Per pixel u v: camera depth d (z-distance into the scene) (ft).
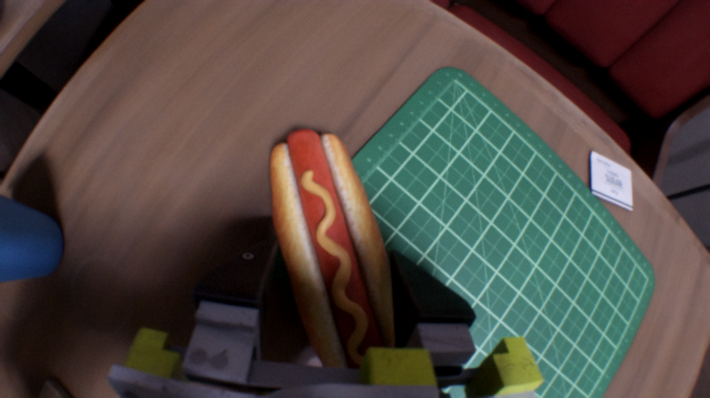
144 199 0.675
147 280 0.638
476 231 0.717
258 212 0.695
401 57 0.810
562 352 0.672
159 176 0.690
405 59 0.810
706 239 2.746
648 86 1.652
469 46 0.842
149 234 0.660
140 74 0.740
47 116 0.693
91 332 0.593
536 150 0.779
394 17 0.840
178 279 0.647
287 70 0.773
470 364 0.652
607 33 1.609
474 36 0.856
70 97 0.709
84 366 0.570
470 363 0.652
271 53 0.781
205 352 0.313
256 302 0.363
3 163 2.904
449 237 0.709
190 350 0.310
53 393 0.507
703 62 1.219
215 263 0.663
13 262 0.437
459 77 0.801
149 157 0.697
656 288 0.745
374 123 0.762
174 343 0.615
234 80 0.756
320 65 0.784
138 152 0.696
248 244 0.678
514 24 2.256
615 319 0.701
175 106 0.729
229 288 0.373
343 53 0.797
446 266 0.695
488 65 0.834
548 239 0.730
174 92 0.737
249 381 0.309
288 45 0.790
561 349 0.673
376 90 0.781
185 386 0.282
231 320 0.346
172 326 0.623
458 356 0.369
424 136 0.754
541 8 1.834
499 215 0.731
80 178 0.667
